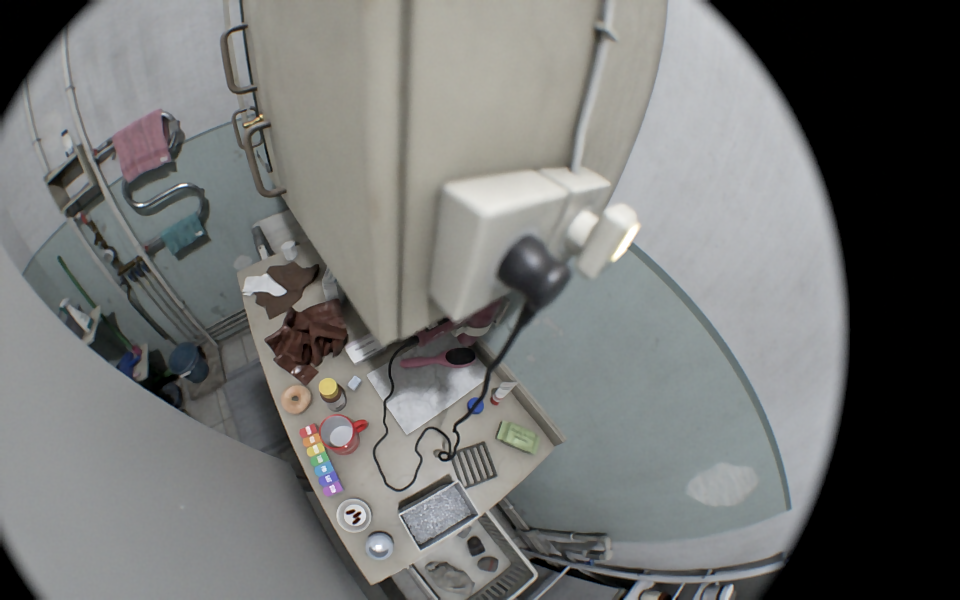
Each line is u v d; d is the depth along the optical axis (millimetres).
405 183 113
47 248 506
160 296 1214
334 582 411
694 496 236
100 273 870
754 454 119
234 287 1591
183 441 268
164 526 148
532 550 1047
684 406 262
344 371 732
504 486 554
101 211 695
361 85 72
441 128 97
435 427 640
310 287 916
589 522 568
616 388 395
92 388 139
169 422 257
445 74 76
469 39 65
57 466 62
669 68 89
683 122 123
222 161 1001
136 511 125
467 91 87
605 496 486
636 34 64
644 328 308
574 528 649
